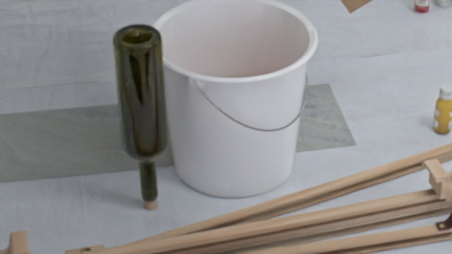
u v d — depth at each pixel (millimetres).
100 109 1943
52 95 1972
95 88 2006
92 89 2002
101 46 2145
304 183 1801
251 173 1725
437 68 2168
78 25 2213
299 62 1653
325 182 1808
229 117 1619
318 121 1967
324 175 1825
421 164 1852
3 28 2177
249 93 1629
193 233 1587
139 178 1774
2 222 1637
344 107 2017
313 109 2001
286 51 1833
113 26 2221
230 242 1601
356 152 1892
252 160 1709
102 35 2184
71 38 2164
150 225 1669
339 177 1823
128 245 1548
